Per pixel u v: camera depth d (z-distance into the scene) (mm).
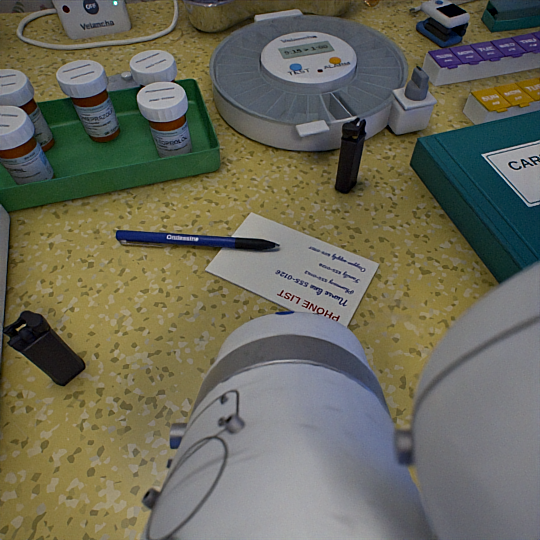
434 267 364
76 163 434
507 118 427
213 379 155
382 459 115
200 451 116
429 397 68
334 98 449
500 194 367
